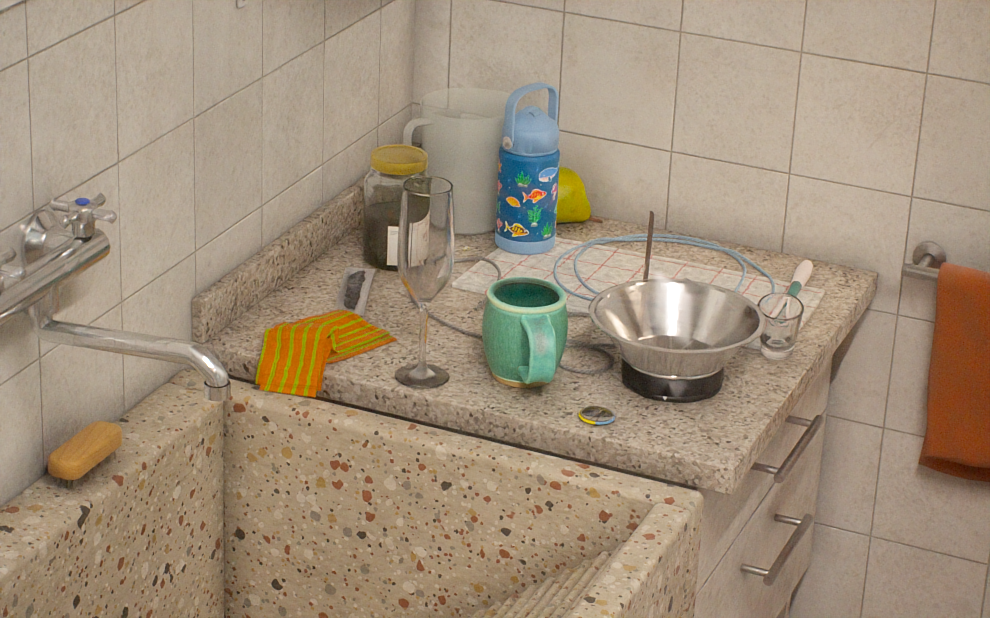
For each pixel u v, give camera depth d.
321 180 2.801
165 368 2.533
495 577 2.454
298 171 2.739
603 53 2.875
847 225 2.828
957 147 2.738
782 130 2.817
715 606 2.573
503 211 2.810
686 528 2.314
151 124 2.402
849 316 2.727
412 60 2.980
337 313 2.638
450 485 2.434
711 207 2.891
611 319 2.540
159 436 2.415
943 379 2.766
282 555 2.557
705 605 2.531
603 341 2.621
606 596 2.168
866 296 2.793
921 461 2.853
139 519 2.384
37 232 2.223
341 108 2.813
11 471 2.284
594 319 2.485
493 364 2.504
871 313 2.857
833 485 2.962
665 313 2.579
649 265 2.590
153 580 2.439
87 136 2.291
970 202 2.755
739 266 2.830
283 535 2.546
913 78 2.729
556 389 2.507
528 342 2.470
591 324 2.660
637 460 2.402
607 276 2.775
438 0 2.939
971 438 2.779
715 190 2.881
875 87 2.751
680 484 2.415
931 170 2.760
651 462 2.396
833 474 2.956
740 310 2.545
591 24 2.868
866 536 2.970
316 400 2.504
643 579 2.209
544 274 2.772
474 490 2.425
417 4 2.953
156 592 2.451
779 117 2.813
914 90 2.734
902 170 2.775
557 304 2.473
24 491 2.300
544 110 2.935
